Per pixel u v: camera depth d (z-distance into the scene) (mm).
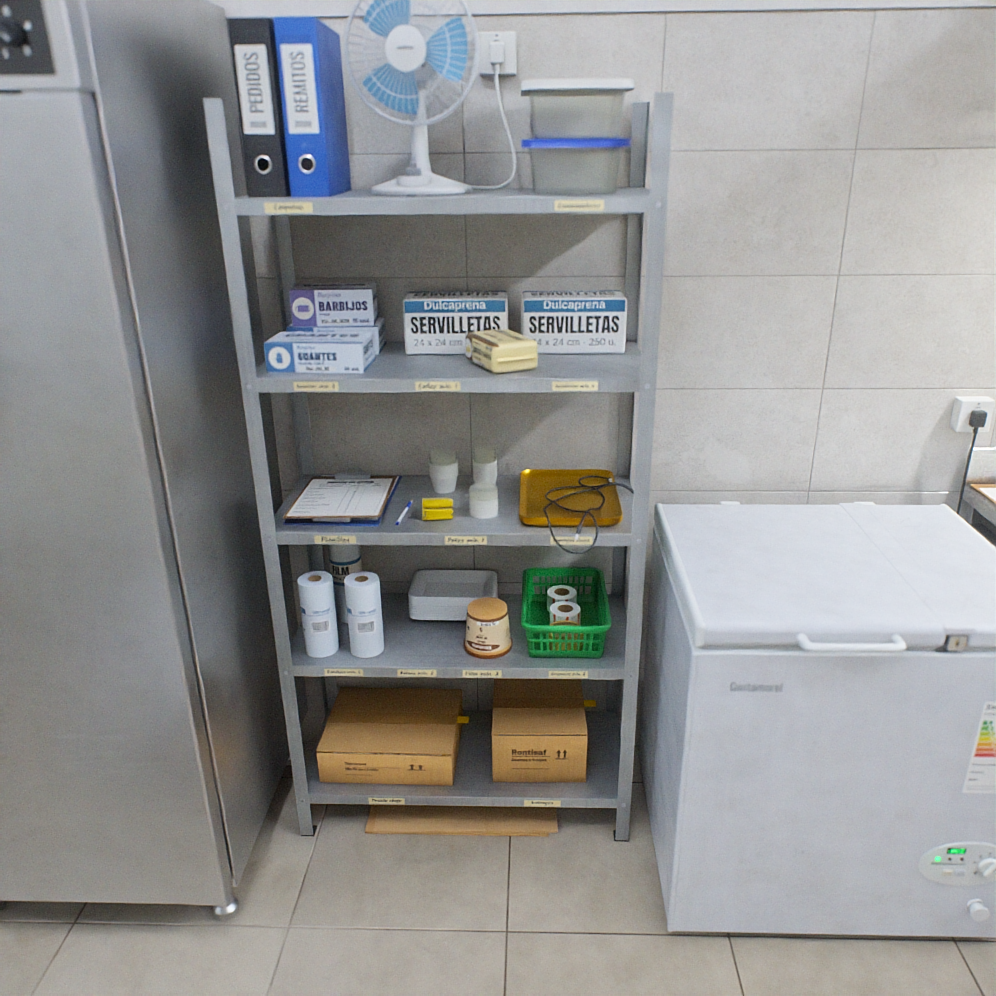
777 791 1801
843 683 1692
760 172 1981
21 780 1787
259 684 2130
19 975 1915
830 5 1838
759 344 2136
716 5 1845
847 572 1848
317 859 2219
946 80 1896
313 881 2153
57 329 1413
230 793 1927
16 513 1546
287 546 2369
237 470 1966
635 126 1939
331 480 2217
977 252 2035
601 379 1787
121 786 1785
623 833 2255
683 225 2032
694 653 1677
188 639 1693
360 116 1962
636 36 1882
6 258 1370
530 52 1901
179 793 1787
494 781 2277
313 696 2591
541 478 2210
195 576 1722
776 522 2095
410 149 1986
